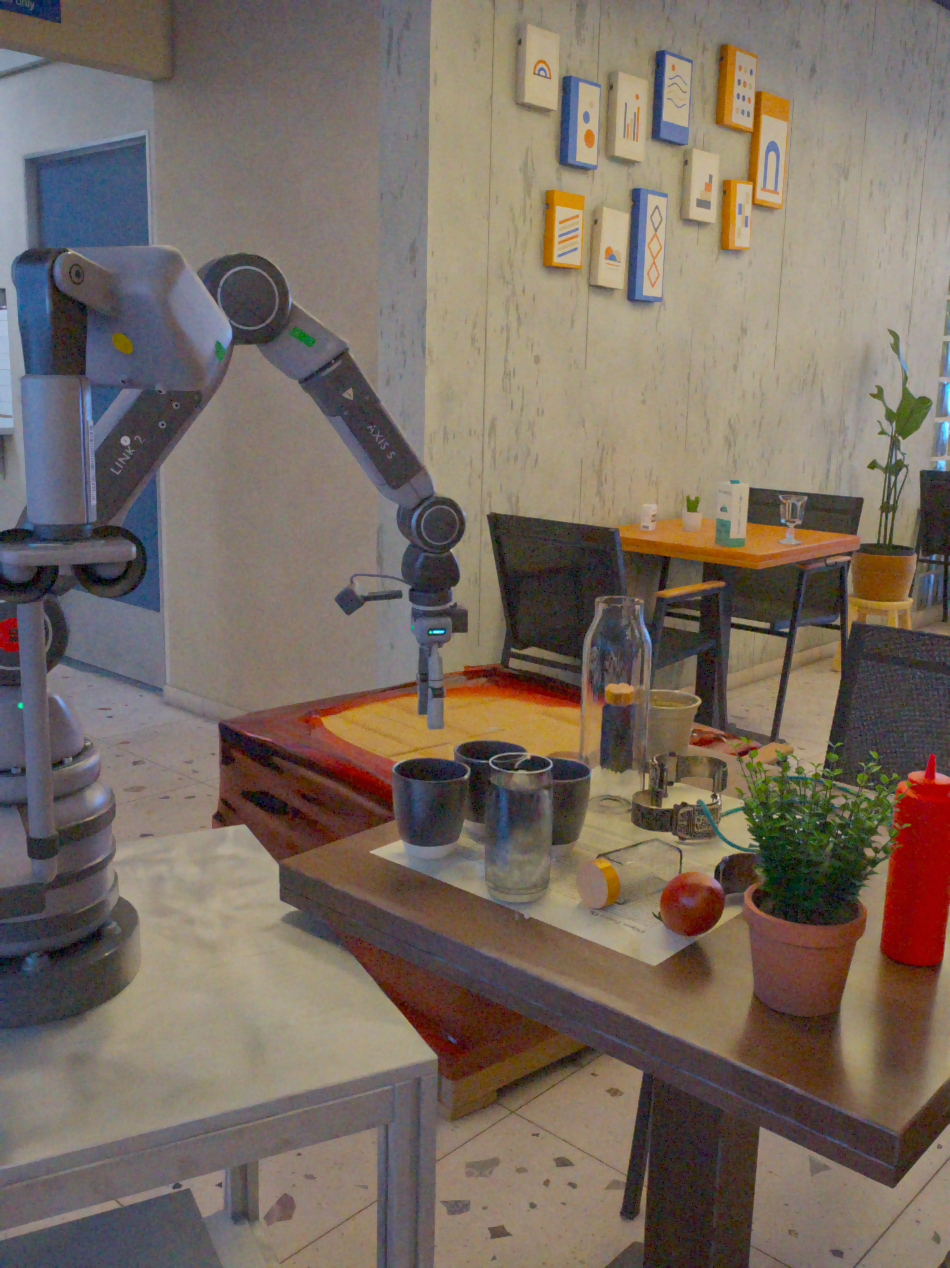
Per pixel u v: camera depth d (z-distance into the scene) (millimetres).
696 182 4195
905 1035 969
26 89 4676
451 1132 2038
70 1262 1378
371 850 1315
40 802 892
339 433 1178
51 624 1056
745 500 3730
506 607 3722
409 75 3318
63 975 1069
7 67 4672
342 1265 1730
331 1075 1000
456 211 3420
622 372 4111
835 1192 1912
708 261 4386
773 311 4774
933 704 2021
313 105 3594
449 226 3409
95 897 1111
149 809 3481
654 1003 1009
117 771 3798
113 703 4555
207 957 1194
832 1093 888
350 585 1238
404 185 3387
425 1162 1047
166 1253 1396
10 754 1053
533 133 3603
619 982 1042
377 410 1155
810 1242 1800
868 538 5736
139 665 4758
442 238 3397
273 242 3803
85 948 1110
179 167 4081
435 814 1264
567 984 1037
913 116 5396
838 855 1011
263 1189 1885
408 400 3491
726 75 4229
